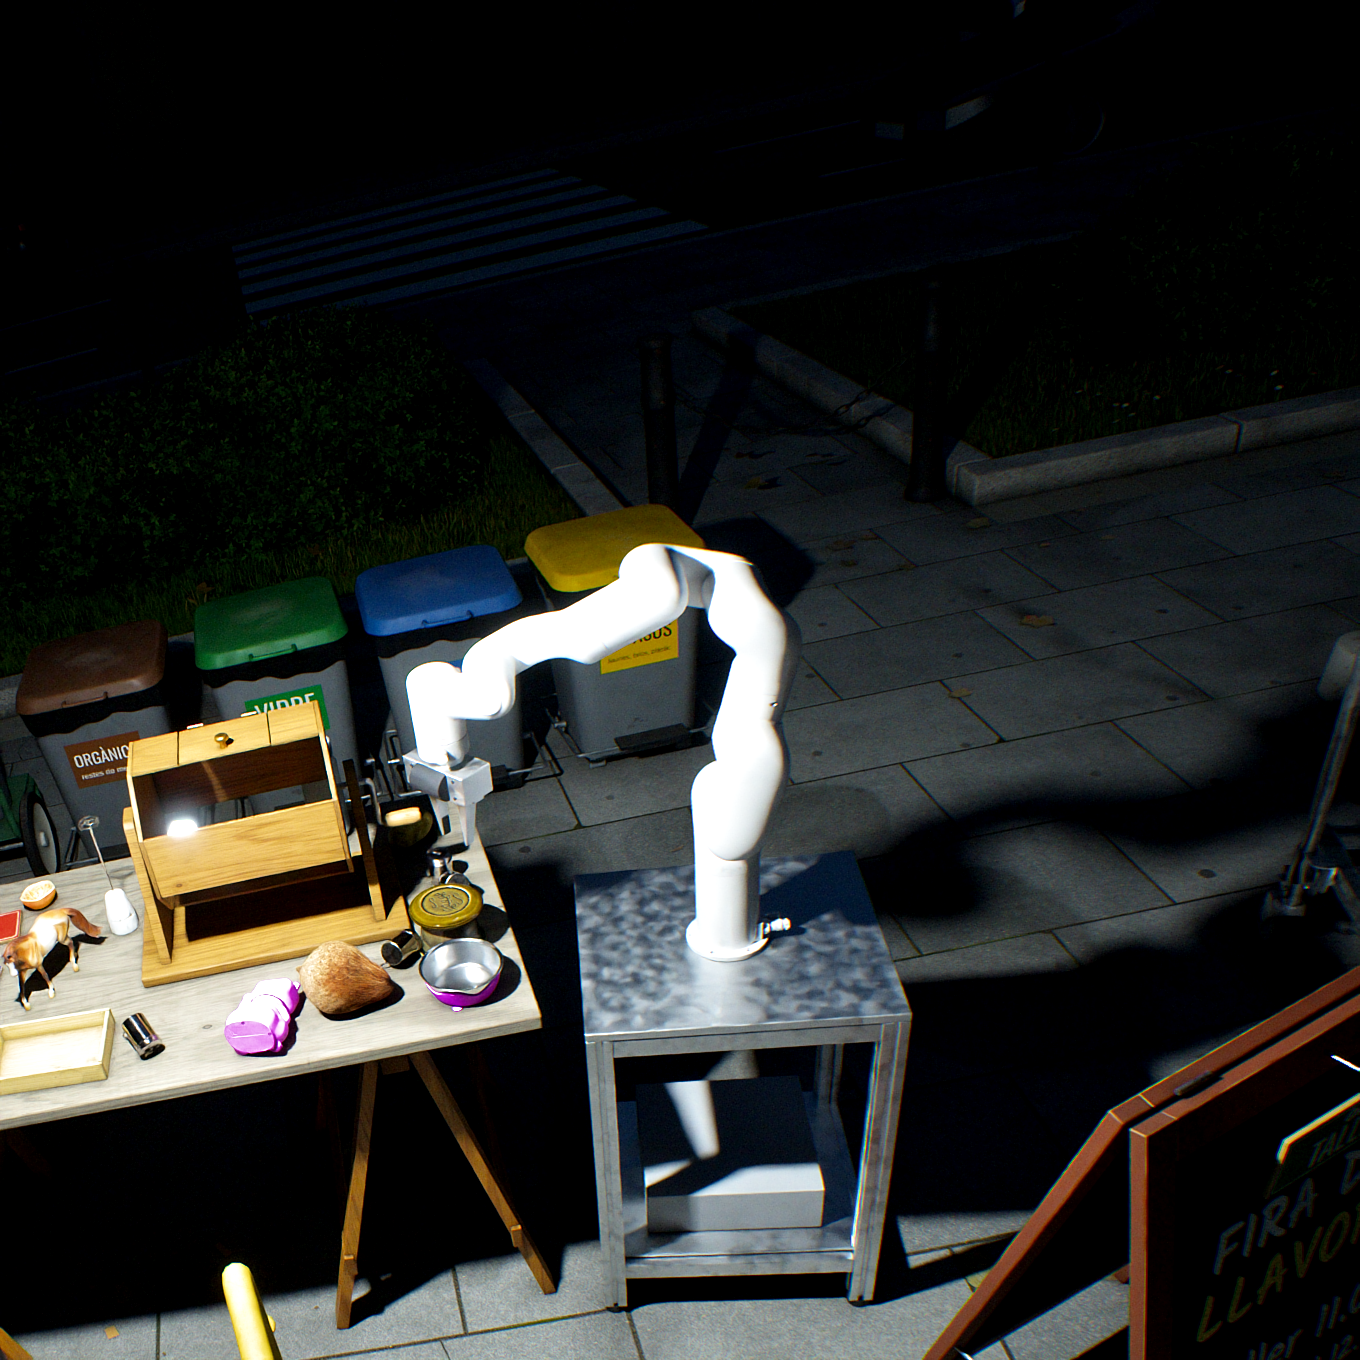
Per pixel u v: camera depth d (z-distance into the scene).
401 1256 2.574
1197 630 3.609
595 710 3.651
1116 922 2.783
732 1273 2.222
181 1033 2.087
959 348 5.643
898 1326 2.172
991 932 2.861
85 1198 2.917
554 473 5.530
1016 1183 2.332
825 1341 2.188
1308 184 4.587
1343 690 3.143
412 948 2.068
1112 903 2.833
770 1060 2.733
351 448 5.194
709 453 5.601
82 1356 2.568
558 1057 2.902
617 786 3.697
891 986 1.846
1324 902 2.664
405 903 2.216
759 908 1.988
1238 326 4.948
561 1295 2.406
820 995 1.869
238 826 2.002
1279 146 4.609
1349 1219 1.467
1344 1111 1.305
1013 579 4.099
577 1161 2.651
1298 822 2.879
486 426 6.188
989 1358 2.080
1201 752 3.170
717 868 1.893
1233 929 2.675
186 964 2.197
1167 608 3.741
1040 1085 2.492
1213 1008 2.523
